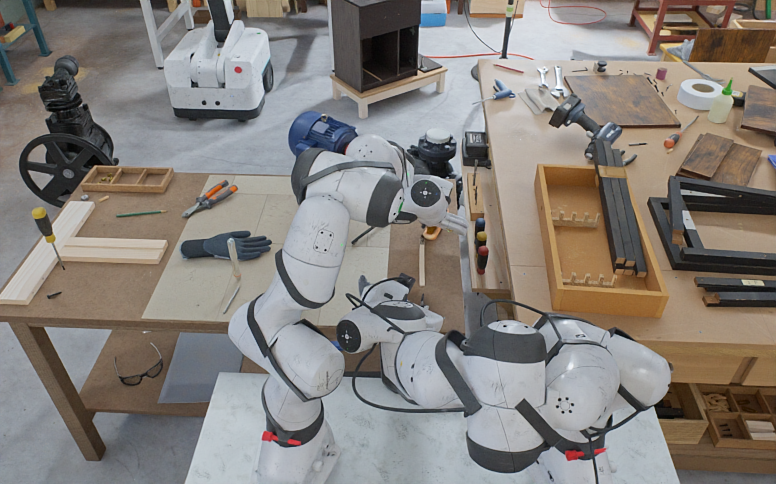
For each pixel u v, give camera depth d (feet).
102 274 5.466
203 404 6.358
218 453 4.540
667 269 5.448
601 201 5.917
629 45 15.133
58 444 6.830
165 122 12.391
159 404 6.363
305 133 10.096
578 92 7.970
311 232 3.523
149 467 6.607
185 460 6.667
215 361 6.761
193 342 6.977
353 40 11.645
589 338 3.500
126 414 7.121
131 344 6.986
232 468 4.447
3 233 9.705
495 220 7.100
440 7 15.876
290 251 3.589
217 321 5.015
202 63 11.627
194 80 11.768
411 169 5.095
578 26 16.113
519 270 5.456
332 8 11.845
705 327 4.922
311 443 4.239
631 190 5.950
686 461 6.208
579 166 6.280
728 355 4.890
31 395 7.337
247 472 4.422
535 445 2.900
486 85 8.259
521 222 5.981
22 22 16.687
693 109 7.693
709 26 15.033
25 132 12.136
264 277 5.402
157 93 13.380
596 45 15.151
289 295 3.618
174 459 6.677
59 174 9.723
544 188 5.989
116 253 5.593
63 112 9.614
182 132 12.078
